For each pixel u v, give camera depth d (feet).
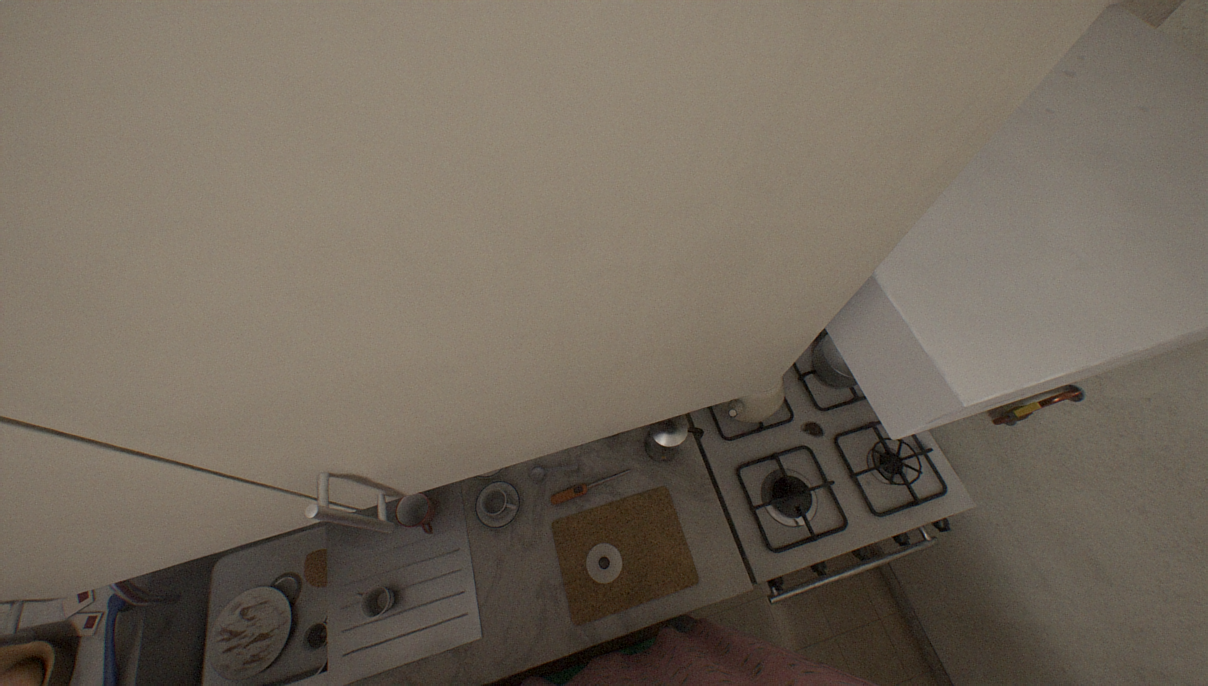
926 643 5.515
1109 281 1.437
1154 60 1.953
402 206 0.655
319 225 0.642
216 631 3.745
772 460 3.882
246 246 0.637
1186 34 2.303
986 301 1.407
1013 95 0.836
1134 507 3.060
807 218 0.992
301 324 0.811
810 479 3.807
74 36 0.399
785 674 1.708
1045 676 4.063
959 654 5.053
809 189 0.903
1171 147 1.709
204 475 1.222
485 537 3.589
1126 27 2.066
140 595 2.683
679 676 2.232
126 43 0.413
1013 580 4.127
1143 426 2.896
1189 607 2.908
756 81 0.646
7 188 0.487
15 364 0.700
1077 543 3.487
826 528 3.633
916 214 1.118
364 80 0.497
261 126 0.507
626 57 0.560
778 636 5.748
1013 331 1.358
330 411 1.118
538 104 0.580
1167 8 2.292
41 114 0.440
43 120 0.444
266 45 0.444
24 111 0.434
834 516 3.673
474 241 0.758
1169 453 2.805
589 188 0.730
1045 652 4.001
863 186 0.948
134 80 0.438
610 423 1.914
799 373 4.189
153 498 1.253
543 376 1.305
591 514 3.650
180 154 0.507
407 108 0.536
